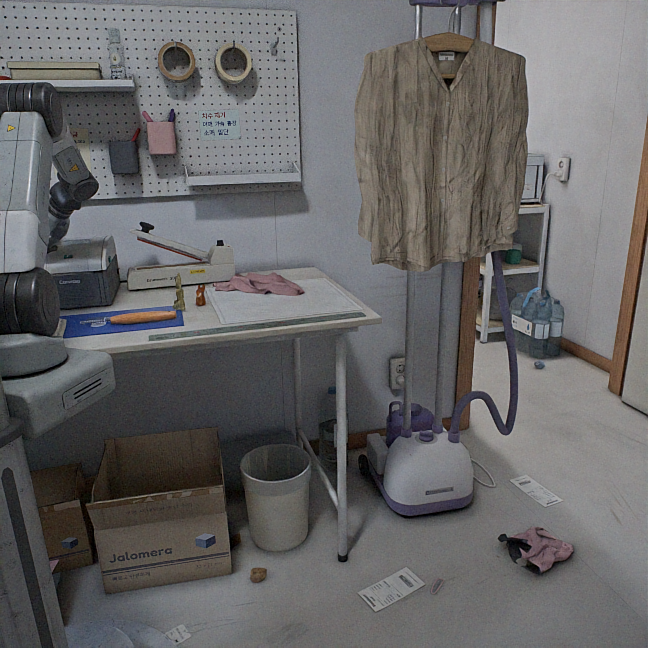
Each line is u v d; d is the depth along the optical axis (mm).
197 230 1792
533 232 3324
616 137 2647
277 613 1439
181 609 1455
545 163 3155
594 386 2698
